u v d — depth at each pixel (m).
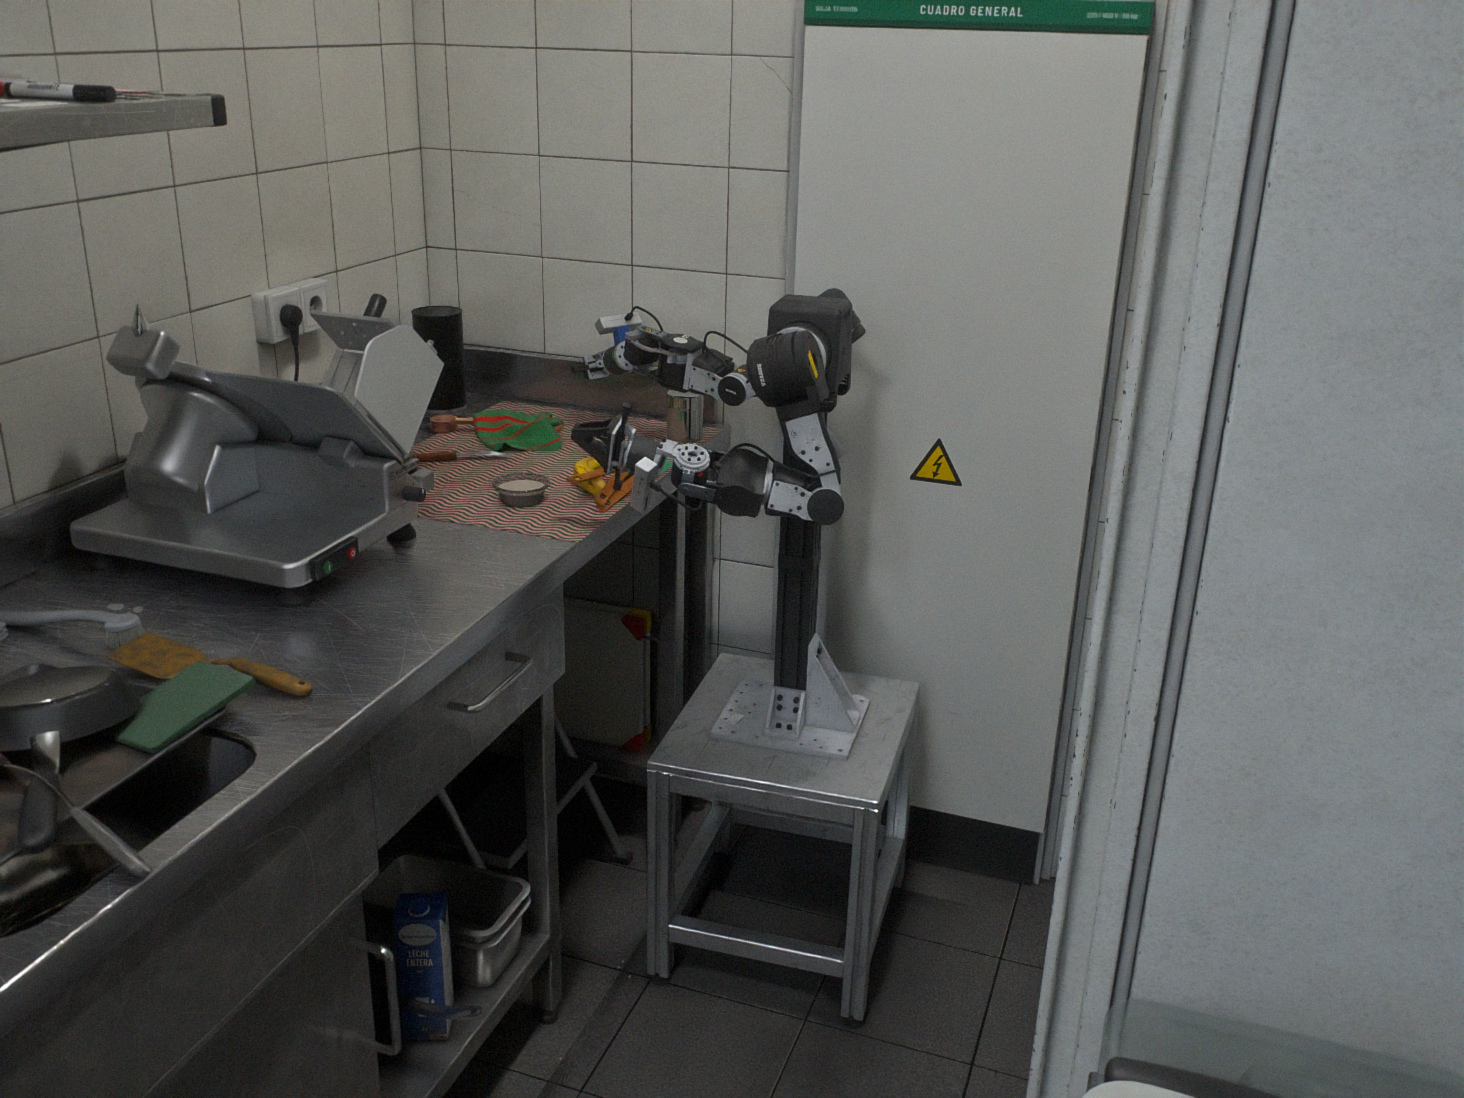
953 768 2.747
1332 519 0.912
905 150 2.356
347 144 2.518
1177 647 0.997
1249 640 0.961
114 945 1.252
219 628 1.788
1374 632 0.928
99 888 1.265
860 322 2.318
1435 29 0.796
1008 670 2.629
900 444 2.546
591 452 2.125
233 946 1.439
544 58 2.589
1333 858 0.995
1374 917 1.000
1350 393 0.881
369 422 2.073
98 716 1.466
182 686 1.575
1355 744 0.960
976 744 2.710
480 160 2.709
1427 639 0.918
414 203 2.756
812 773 2.289
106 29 1.949
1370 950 1.010
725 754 2.341
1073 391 2.399
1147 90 2.234
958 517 2.556
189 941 1.369
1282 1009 1.052
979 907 2.724
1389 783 0.961
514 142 2.671
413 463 2.102
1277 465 0.912
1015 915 2.702
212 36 2.149
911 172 2.365
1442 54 0.799
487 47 2.621
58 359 1.955
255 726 1.551
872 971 2.536
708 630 2.867
